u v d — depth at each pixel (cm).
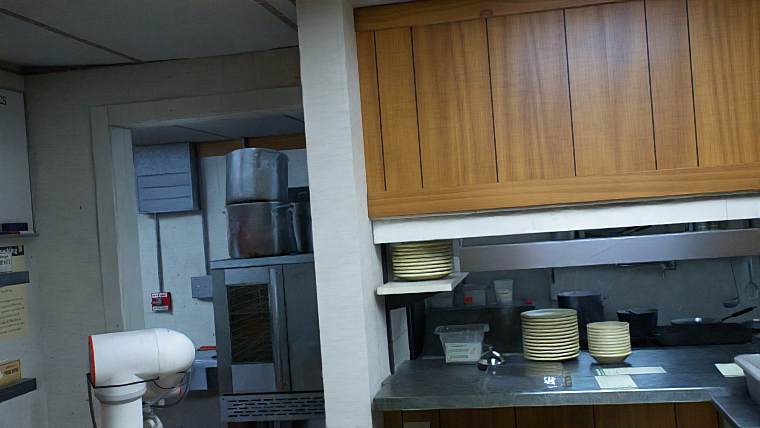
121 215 296.7
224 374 448.1
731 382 207.3
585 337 474.6
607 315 502.2
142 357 193.3
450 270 252.9
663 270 485.9
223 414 448.3
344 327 221.4
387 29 235.0
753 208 221.0
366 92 236.2
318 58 222.0
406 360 271.3
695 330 461.0
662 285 496.6
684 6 221.4
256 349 497.2
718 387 203.6
